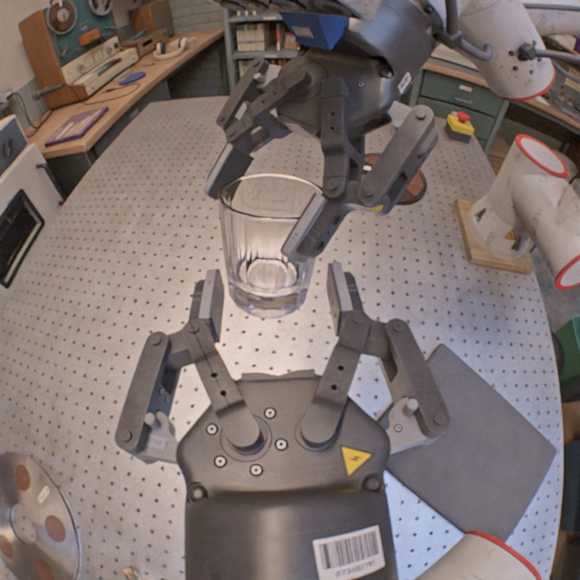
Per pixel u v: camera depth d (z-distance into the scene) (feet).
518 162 1.278
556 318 4.392
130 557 0.905
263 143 0.644
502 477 1.038
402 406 0.396
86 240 1.870
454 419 1.214
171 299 1.622
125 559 0.895
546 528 0.876
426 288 1.655
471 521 0.947
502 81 0.607
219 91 6.383
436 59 3.805
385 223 1.907
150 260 1.763
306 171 2.175
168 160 2.307
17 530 0.828
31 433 1.168
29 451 1.110
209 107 2.816
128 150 2.451
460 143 2.519
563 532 1.970
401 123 0.422
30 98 2.751
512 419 1.183
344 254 1.774
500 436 1.146
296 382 0.405
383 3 0.356
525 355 1.420
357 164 0.520
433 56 3.779
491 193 1.597
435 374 1.332
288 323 1.552
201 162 2.264
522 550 0.842
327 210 0.507
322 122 0.475
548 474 1.046
